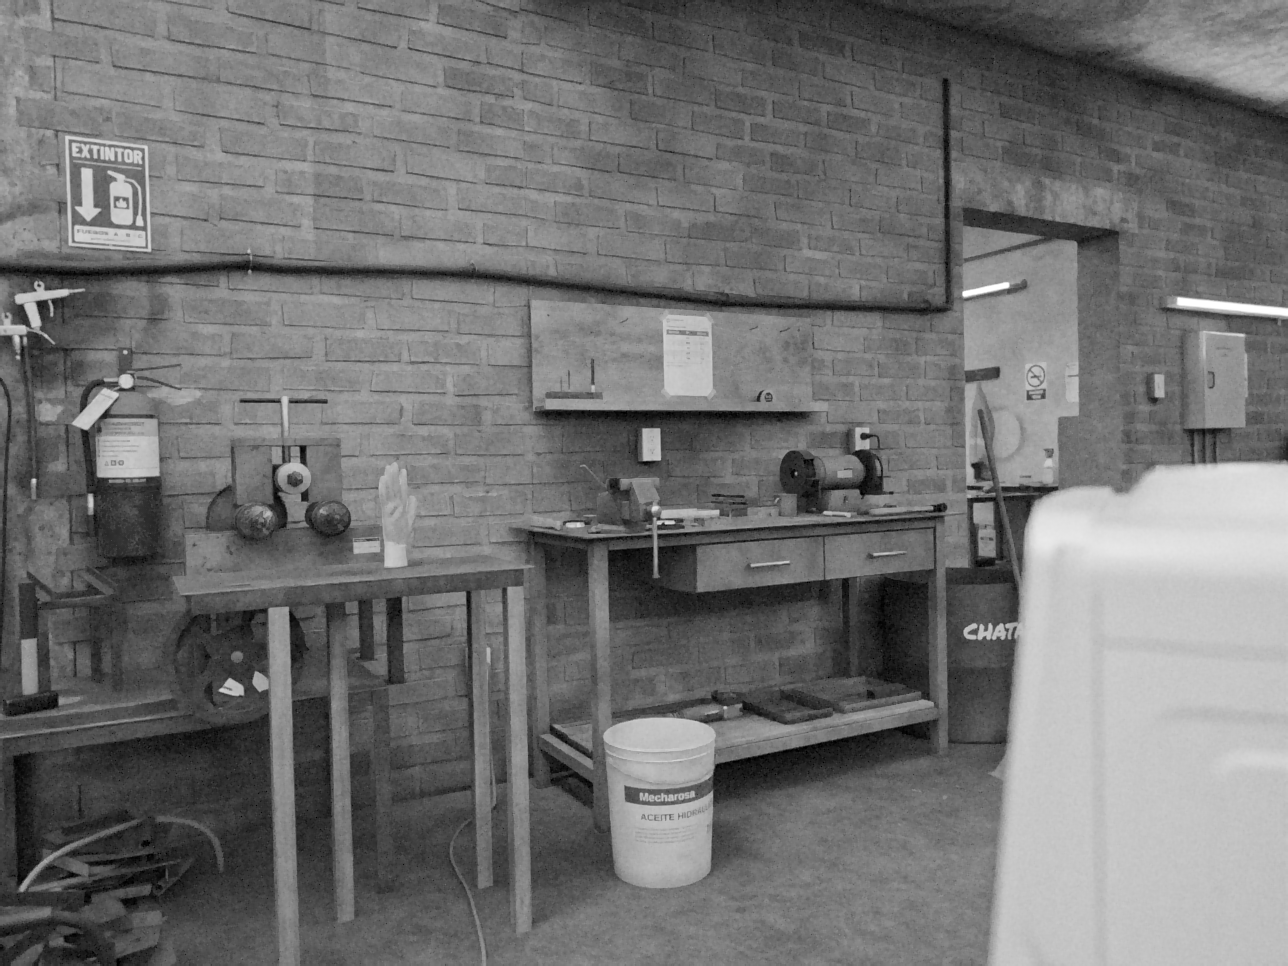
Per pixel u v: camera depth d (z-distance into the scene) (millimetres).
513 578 2186
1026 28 4269
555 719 3332
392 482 2236
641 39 3474
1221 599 376
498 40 3211
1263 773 371
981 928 2176
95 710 2120
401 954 2117
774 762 3398
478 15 3173
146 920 2043
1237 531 384
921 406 4154
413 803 3065
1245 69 4786
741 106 3682
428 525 3109
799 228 3827
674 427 3554
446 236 3126
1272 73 4844
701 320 3567
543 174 3290
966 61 4264
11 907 2013
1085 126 4656
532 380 3256
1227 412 5046
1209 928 382
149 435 2584
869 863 2537
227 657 2124
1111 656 395
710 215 3623
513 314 3245
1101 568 396
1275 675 368
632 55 3453
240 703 2156
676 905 2322
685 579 2971
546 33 3292
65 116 2611
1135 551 393
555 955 2098
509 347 3236
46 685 2305
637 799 2414
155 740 2732
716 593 3644
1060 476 5599
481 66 3184
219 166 2798
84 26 2634
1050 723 410
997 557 6989
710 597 3632
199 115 2774
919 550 3358
